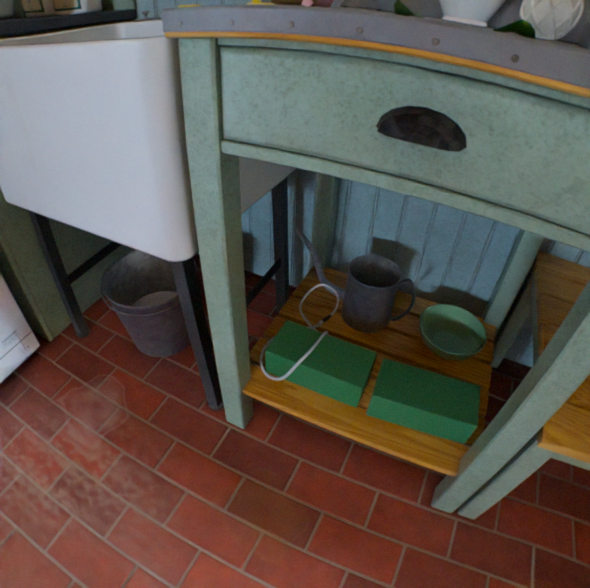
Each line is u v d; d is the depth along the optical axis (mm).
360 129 397
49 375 1052
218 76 430
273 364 877
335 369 826
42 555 682
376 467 908
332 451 940
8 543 690
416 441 783
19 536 704
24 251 963
